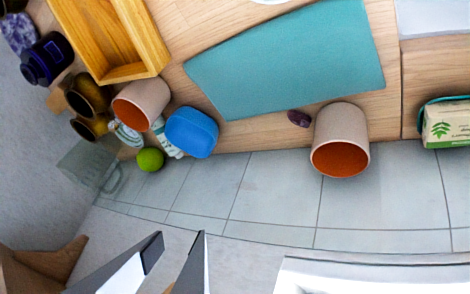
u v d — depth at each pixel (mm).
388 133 313
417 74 228
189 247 379
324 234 282
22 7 273
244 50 283
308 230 298
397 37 208
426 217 224
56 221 545
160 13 281
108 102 422
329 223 289
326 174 312
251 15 251
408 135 301
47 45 333
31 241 471
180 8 268
